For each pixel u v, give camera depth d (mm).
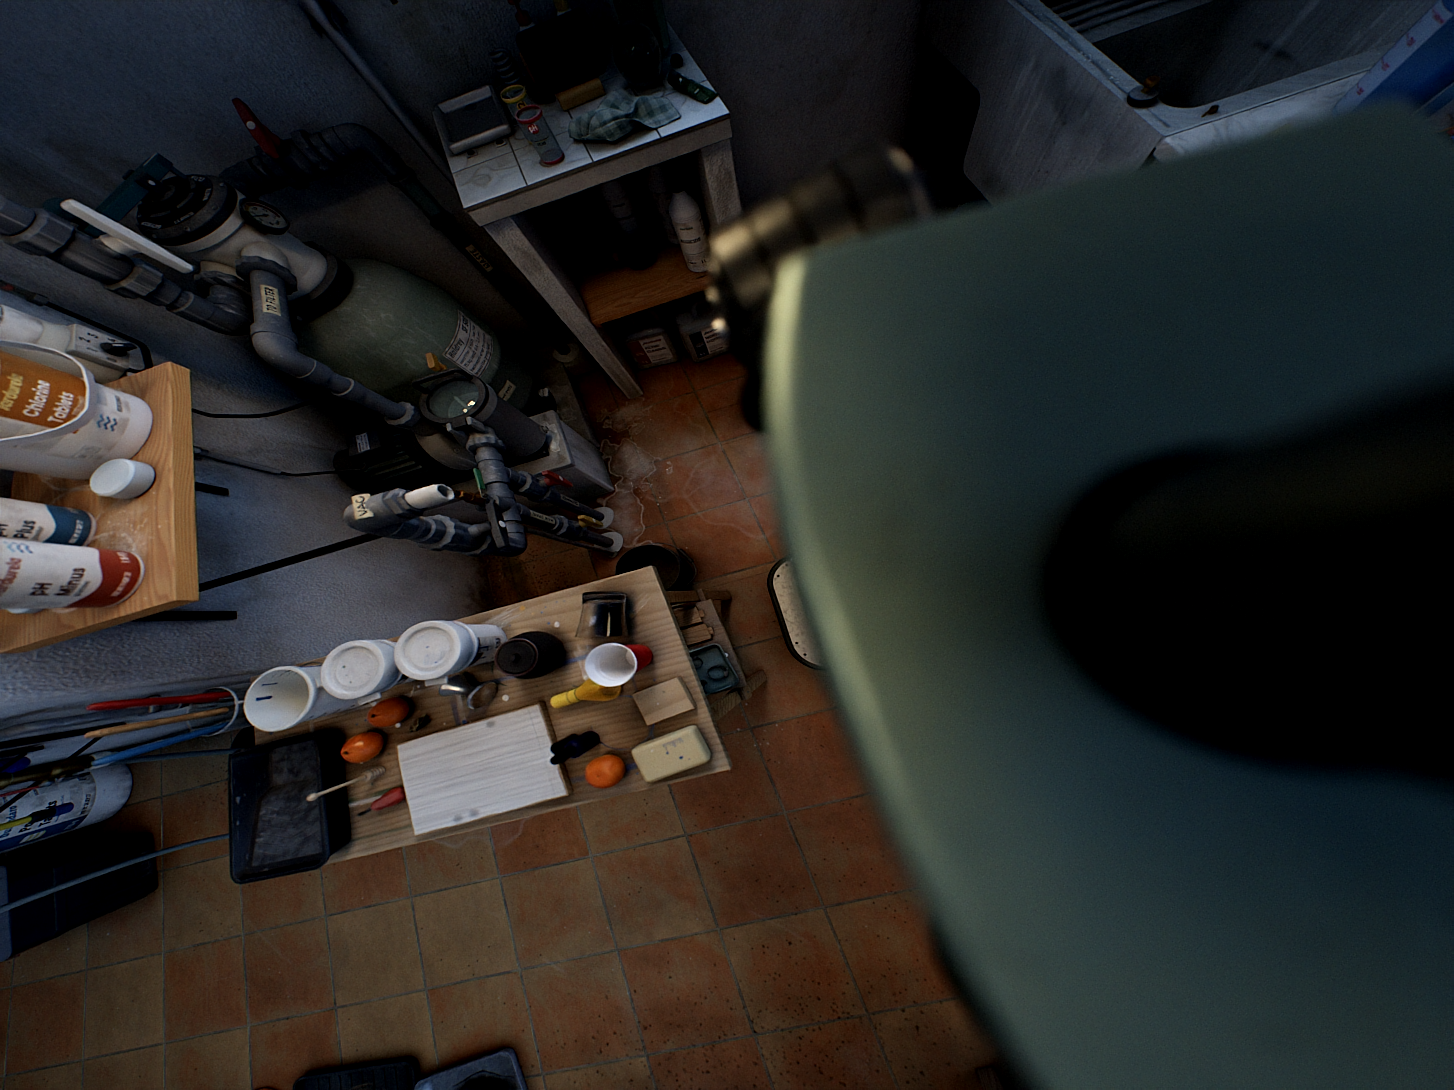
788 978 1185
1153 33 894
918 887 79
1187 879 72
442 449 1147
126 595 572
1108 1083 67
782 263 180
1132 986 70
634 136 861
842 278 113
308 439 1194
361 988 1338
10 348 629
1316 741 55
